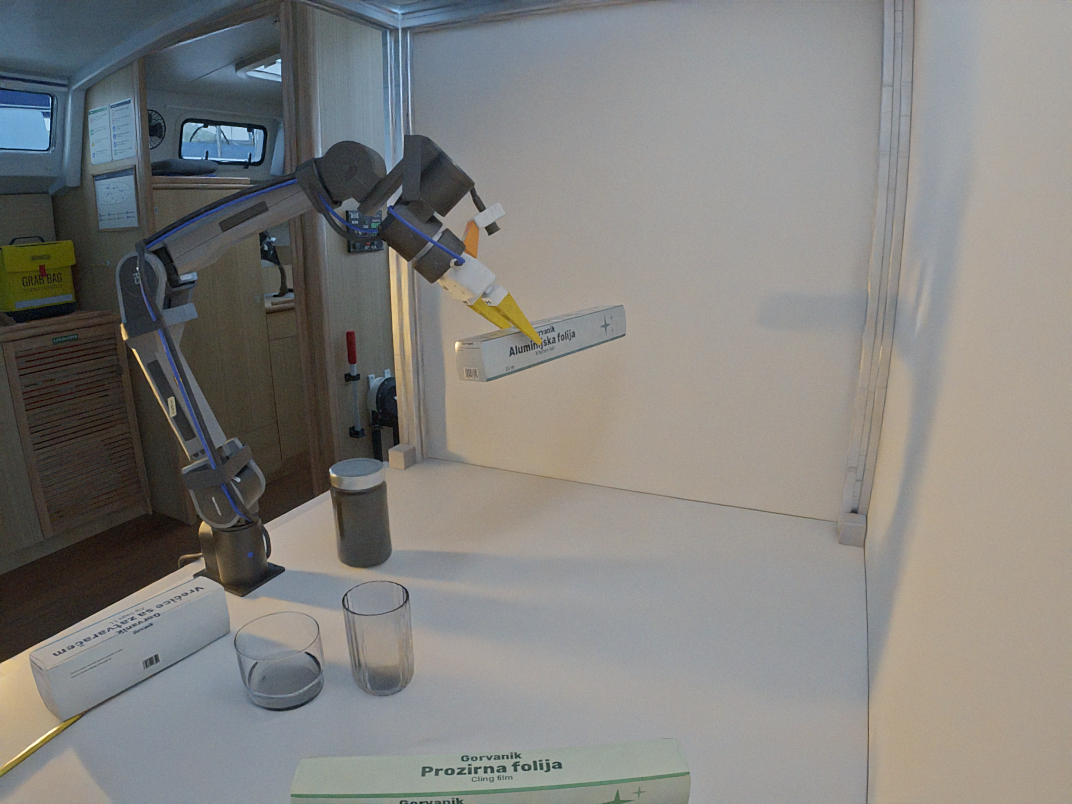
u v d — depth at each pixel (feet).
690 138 3.129
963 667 0.989
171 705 1.969
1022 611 0.761
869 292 2.845
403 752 1.836
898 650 1.635
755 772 1.732
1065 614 0.620
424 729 1.932
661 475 3.637
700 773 1.743
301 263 6.675
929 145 2.037
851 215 2.909
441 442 4.213
